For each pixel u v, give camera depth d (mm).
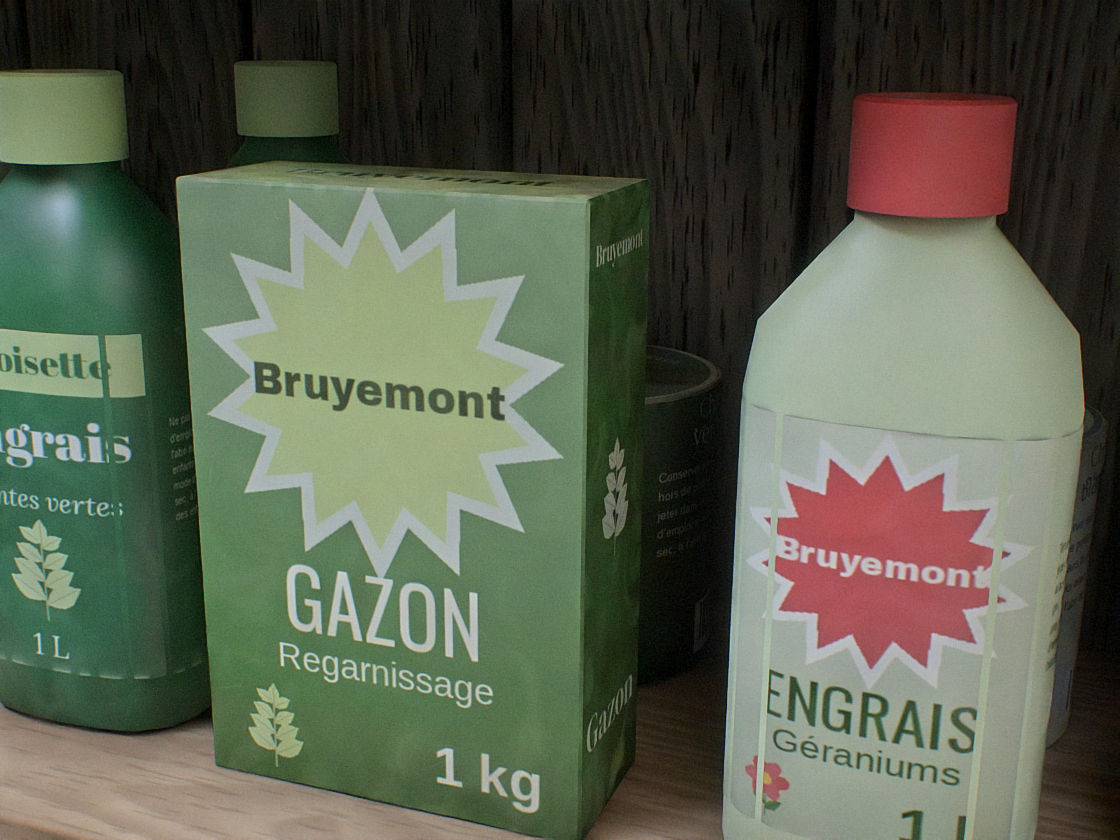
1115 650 610
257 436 461
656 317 650
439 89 662
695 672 582
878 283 381
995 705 392
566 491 426
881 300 379
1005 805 402
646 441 538
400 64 666
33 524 508
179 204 448
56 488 500
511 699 453
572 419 419
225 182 440
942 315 373
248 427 461
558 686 445
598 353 422
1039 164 569
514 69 646
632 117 629
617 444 450
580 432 419
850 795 411
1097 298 574
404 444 442
